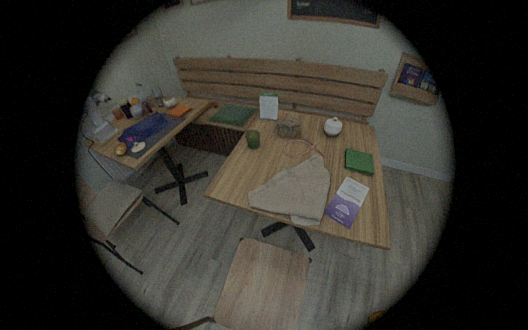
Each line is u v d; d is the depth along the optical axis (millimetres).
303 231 1221
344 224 543
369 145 806
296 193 602
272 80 1439
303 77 1372
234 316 586
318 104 1448
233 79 1560
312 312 905
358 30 991
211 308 935
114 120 1115
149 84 1574
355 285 986
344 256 1119
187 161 1830
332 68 1200
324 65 1206
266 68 1380
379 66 1099
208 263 1126
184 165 1790
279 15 1095
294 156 773
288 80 1390
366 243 502
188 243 1224
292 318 575
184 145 1979
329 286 998
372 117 1390
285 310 596
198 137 1766
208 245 1214
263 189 652
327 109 1497
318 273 1058
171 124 1005
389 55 1019
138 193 977
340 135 866
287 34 1175
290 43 1215
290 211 557
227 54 1444
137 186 1613
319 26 1064
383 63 1074
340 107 1394
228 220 1347
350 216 562
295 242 1209
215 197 638
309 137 863
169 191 1561
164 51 1611
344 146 807
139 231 1286
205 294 991
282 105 1632
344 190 636
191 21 1307
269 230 1237
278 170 718
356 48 1078
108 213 861
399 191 1451
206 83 1696
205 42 1420
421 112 1184
